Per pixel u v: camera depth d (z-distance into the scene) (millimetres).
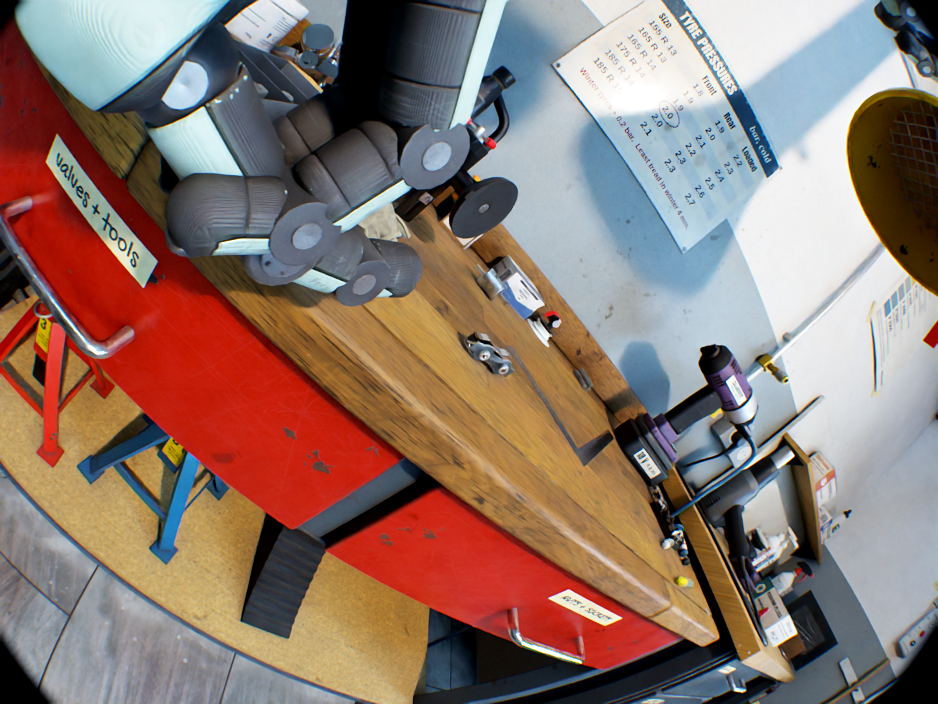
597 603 351
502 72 515
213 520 611
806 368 857
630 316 789
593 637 398
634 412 869
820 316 753
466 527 283
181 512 491
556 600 342
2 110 127
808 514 1009
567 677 505
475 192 358
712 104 590
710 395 632
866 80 509
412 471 272
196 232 78
